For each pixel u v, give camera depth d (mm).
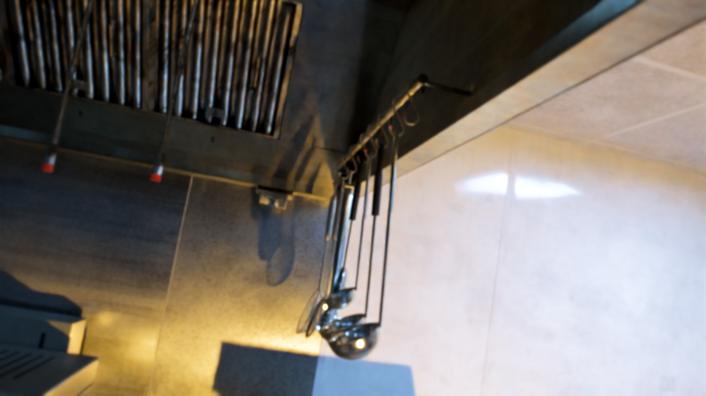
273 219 1589
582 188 1821
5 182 1447
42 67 1300
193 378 1490
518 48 561
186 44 991
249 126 1425
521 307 1722
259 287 1557
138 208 1513
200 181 1558
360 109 1396
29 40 1285
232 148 1457
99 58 1290
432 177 1711
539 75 427
